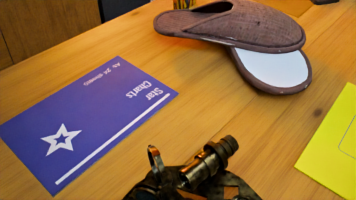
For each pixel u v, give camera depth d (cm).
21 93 51.2
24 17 157.3
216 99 51.3
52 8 166.5
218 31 56.2
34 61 57.6
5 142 43.5
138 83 53.4
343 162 42.4
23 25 158.4
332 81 55.5
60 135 44.6
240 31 55.3
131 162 41.9
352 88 53.8
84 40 63.1
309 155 43.1
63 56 58.9
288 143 44.9
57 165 40.9
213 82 54.5
